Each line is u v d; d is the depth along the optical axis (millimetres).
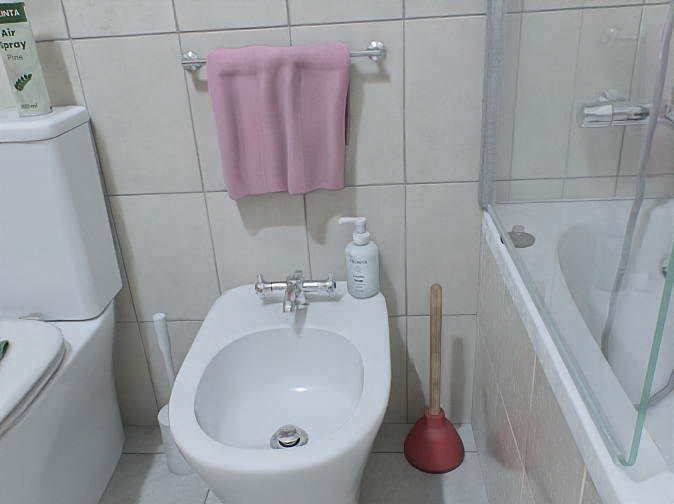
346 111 1080
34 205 1023
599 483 546
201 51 1068
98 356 1140
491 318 1093
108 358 1221
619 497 505
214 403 1015
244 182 1129
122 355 1372
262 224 1209
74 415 1081
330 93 1037
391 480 1256
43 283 1093
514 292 871
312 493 824
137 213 1214
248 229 1215
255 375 1108
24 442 894
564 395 644
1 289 1104
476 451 1318
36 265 1076
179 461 1288
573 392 630
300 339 1100
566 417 640
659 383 1138
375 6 1020
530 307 795
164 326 1189
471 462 1289
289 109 1040
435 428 1265
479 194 1136
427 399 1377
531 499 832
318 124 1080
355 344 1028
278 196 1180
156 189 1189
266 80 1029
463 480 1245
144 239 1239
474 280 1236
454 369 1336
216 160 1155
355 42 1047
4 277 1092
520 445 888
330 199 1177
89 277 1102
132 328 1338
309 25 1041
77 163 1059
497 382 1061
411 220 1186
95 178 1126
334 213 1189
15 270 1084
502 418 1019
